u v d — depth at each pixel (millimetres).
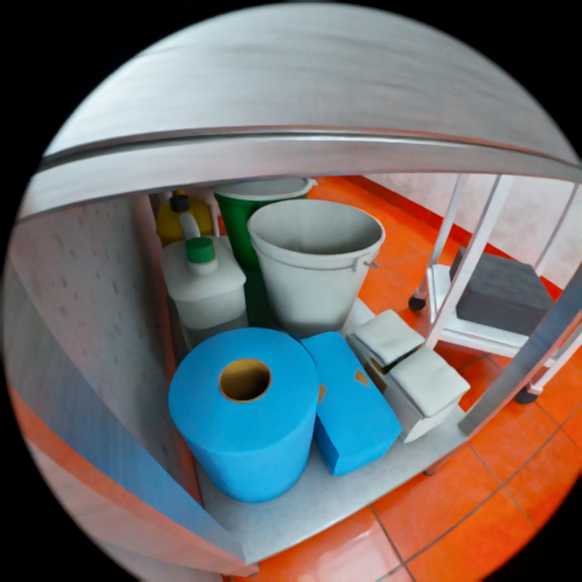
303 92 63
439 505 582
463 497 594
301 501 397
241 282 474
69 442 60
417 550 512
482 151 104
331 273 499
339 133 77
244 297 520
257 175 74
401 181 1924
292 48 55
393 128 79
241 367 353
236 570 323
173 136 59
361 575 477
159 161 61
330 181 2439
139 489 95
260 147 69
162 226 587
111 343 275
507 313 684
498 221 1370
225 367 334
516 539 508
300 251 740
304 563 491
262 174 74
